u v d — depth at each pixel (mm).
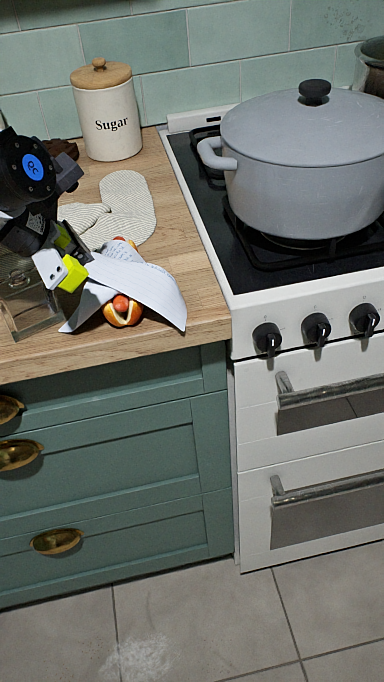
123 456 900
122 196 889
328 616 1251
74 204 856
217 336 684
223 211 861
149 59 1015
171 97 1071
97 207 837
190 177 952
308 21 1026
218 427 885
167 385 789
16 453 797
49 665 1223
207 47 1021
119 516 1014
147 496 986
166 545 1150
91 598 1323
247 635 1235
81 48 981
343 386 755
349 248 736
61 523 989
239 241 797
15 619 1301
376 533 1264
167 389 795
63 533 1000
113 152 986
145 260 765
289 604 1276
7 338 668
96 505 972
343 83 1122
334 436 939
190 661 1206
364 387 757
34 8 923
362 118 662
